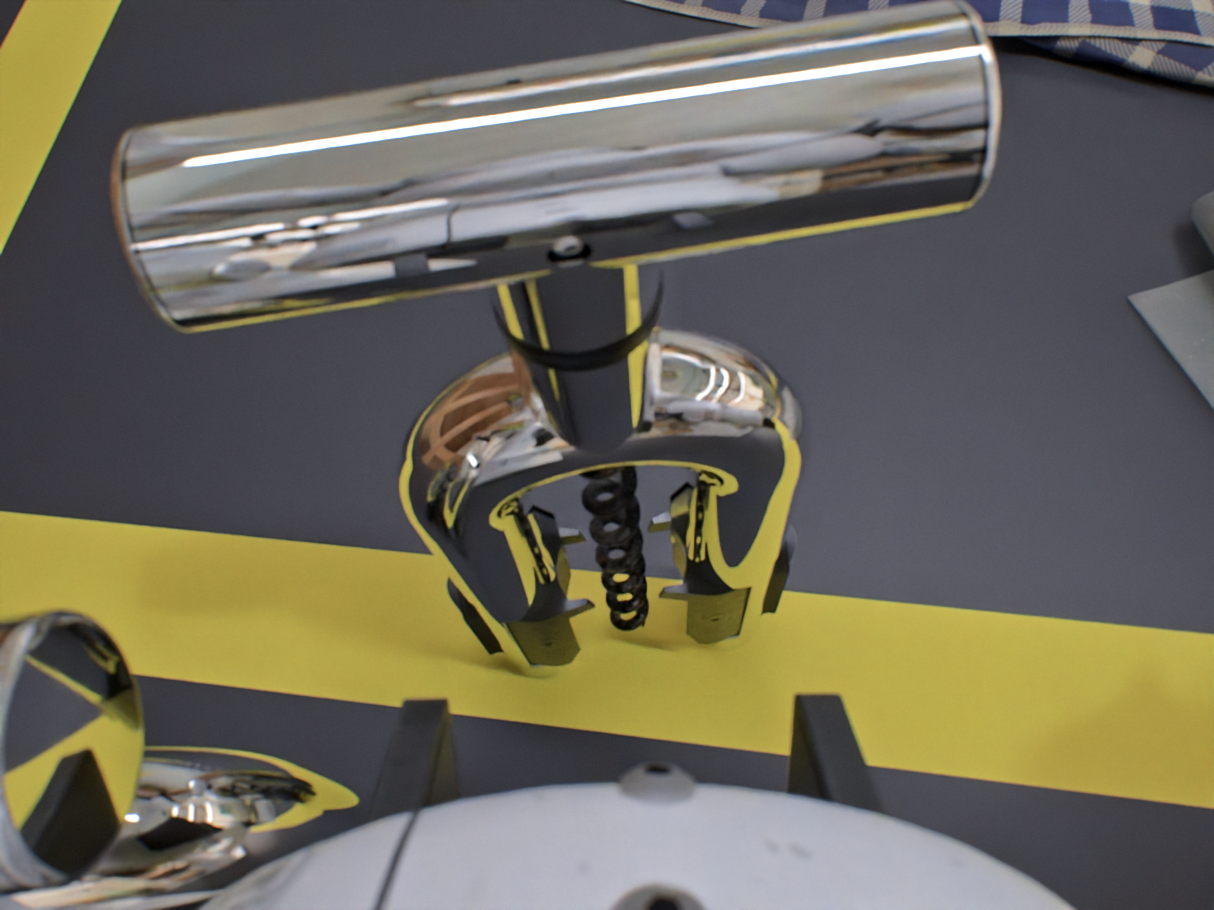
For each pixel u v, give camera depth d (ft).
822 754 0.262
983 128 0.240
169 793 0.333
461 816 0.187
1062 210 0.856
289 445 0.813
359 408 0.824
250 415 0.830
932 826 0.638
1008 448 0.757
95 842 0.206
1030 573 0.710
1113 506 0.728
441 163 0.239
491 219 0.244
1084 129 0.896
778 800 0.191
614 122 0.238
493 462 0.376
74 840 0.199
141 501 0.801
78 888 0.311
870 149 0.241
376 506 0.780
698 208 0.247
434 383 0.829
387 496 0.784
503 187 0.240
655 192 0.243
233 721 0.710
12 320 0.901
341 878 0.176
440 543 0.441
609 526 0.755
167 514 0.793
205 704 0.718
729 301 0.842
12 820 0.181
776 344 0.818
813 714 0.278
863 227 0.265
